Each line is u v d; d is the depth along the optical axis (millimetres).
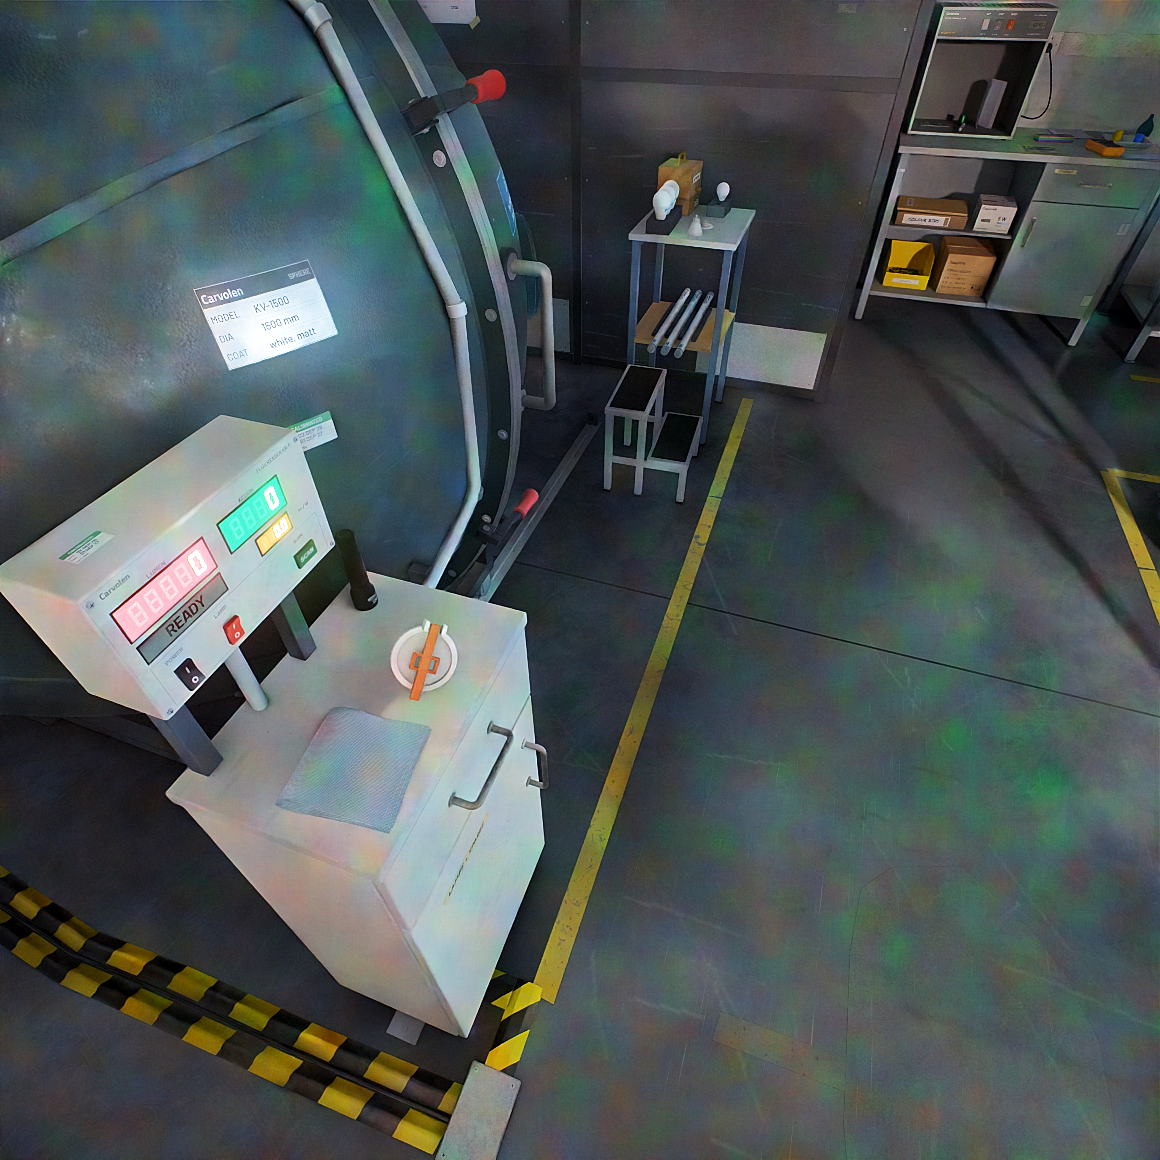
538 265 1047
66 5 598
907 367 3125
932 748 1637
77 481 695
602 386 3005
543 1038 1205
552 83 2436
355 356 815
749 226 2528
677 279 2748
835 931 1333
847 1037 1203
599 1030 1213
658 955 1303
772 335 2767
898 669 1817
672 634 1913
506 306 974
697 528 2262
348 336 801
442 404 962
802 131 2279
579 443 2640
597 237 2745
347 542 831
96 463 694
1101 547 2181
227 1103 1139
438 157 848
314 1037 1201
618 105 2411
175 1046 1199
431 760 743
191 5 656
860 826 1492
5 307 611
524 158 2639
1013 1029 1210
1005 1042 1196
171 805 1538
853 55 2106
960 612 1971
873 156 2258
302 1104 1138
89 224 622
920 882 1402
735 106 2296
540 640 1900
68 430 668
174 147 648
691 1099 1140
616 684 1785
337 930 903
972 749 1634
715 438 2680
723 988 1261
